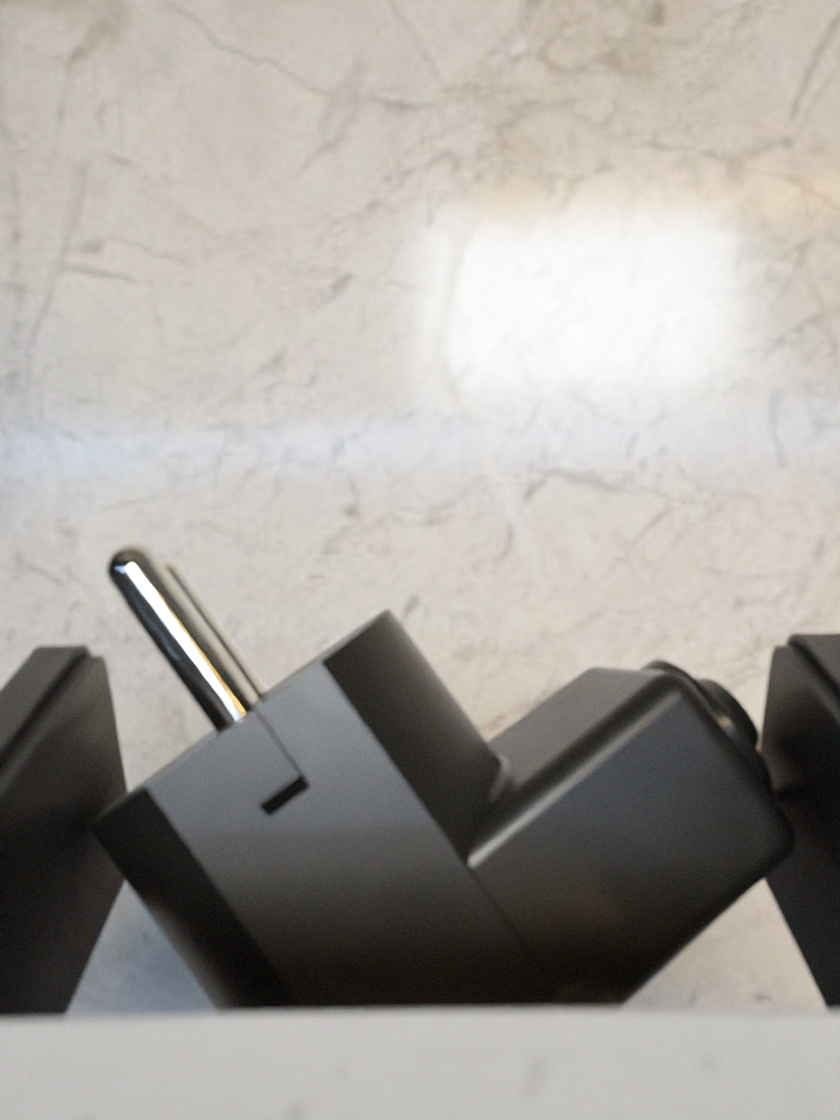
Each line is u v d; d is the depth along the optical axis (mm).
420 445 219
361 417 219
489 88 216
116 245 221
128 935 226
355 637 97
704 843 98
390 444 219
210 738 98
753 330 214
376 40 217
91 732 107
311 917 90
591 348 216
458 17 216
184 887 91
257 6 218
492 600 219
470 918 92
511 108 215
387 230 218
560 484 217
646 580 217
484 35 215
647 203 214
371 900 91
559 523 217
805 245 213
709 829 98
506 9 215
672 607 216
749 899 217
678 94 213
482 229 217
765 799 100
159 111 220
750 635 216
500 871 93
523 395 217
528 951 93
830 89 211
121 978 226
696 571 216
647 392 215
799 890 104
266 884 90
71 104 221
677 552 216
